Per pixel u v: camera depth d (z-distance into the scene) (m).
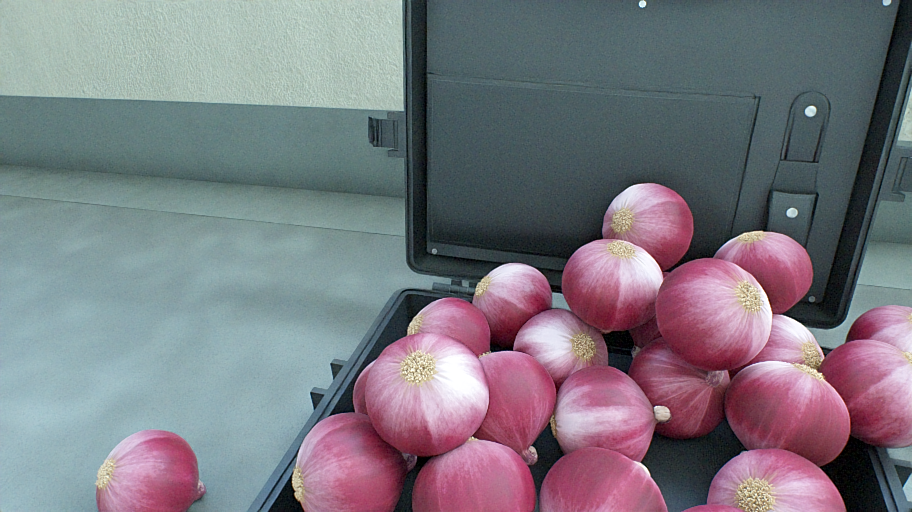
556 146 0.456
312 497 0.296
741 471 0.291
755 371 0.330
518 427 0.328
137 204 0.801
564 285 0.384
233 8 0.711
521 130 0.460
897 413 0.312
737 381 0.336
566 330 0.383
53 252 0.694
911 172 0.385
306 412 0.460
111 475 0.345
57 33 0.796
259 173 0.829
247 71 0.751
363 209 0.762
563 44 0.436
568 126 0.448
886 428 0.316
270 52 0.729
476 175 0.483
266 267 0.648
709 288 0.314
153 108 0.818
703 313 0.311
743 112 0.410
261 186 0.837
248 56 0.739
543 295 0.427
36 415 0.463
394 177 0.775
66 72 0.826
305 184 0.818
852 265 0.412
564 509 0.280
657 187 0.411
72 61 0.814
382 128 0.485
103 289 0.621
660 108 0.424
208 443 0.435
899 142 0.594
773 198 0.421
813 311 0.444
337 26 0.689
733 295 0.312
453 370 0.293
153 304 0.594
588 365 0.378
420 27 0.459
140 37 0.765
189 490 0.360
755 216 0.439
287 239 0.701
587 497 0.274
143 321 0.569
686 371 0.350
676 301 0.322
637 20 0.415
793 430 0.303
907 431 0.313
